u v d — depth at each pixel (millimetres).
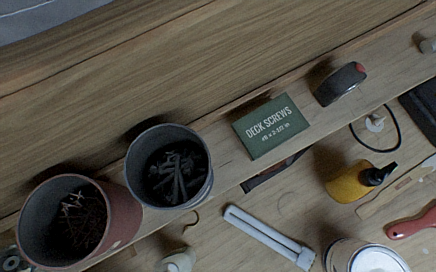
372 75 485
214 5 228
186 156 395
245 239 605
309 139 456
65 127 268
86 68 214
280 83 452
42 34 222
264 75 416
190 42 246
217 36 259
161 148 409
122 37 221
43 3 203
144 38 220
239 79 380
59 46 219
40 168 320
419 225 598
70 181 341
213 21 236
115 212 322
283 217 617
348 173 535
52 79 212
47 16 212
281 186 634
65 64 215
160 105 329
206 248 601
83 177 312
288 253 580
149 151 380
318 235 607
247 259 595
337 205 623
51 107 230
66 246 357
